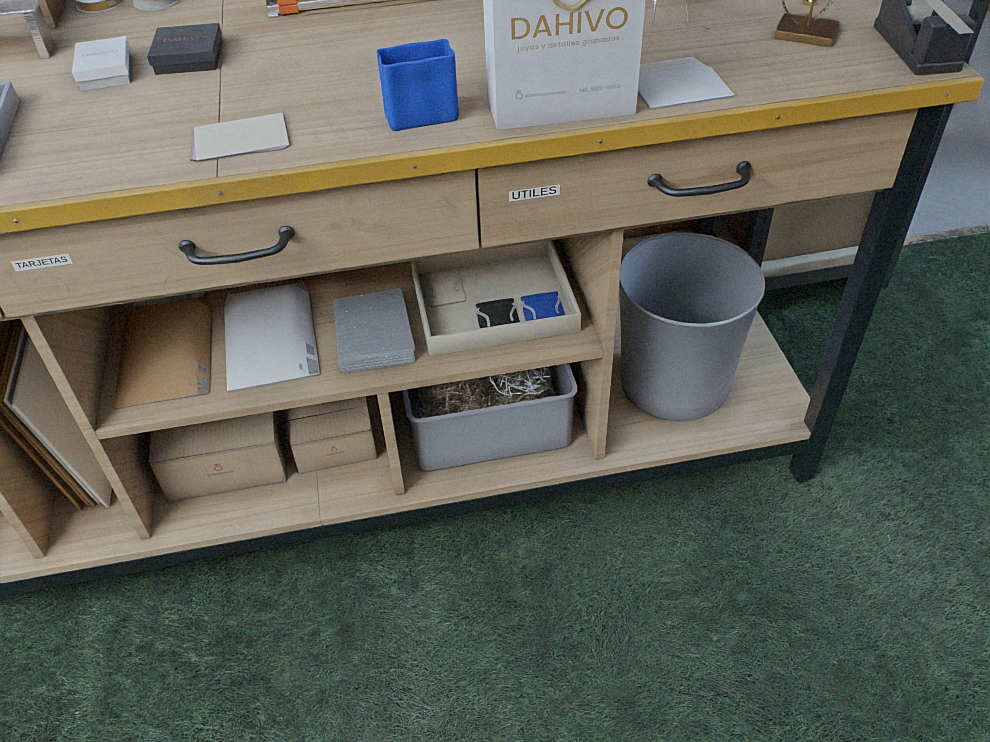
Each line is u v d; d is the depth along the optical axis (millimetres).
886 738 1491
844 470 1880
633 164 1225
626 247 2167
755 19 1344
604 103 1149
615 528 1789
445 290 1612
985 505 1808
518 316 1567
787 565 1727
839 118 1201
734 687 1560
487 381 1763
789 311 2218
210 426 1650
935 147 1984
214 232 1173
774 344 1920
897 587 1687
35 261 1152
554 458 1724
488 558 1760
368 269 1680
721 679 1573
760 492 1842
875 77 1213
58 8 1427
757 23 1335
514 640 1637
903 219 1393
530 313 1563
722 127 1175
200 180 1094
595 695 1561
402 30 1357
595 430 1674
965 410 1983
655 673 1585
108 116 1207
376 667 1610
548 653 1612
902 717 1517
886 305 2228
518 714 1542
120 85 1266
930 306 2221
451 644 1636
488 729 1524
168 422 1435
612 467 1705
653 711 1534
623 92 1142
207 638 1660
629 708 1543
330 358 1518
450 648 1622
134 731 1543
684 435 1754
